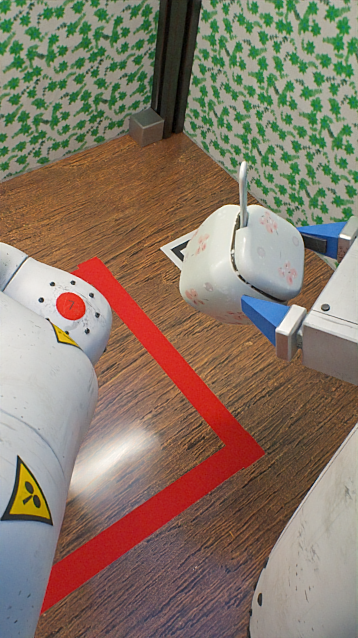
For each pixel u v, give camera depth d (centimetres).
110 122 89.7
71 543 57.3
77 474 61.2
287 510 61.4
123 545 57.6
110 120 89.4
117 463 62.4
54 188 85.0
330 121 70.8
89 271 76.8
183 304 75.4
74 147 88.6
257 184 86.6
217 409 67.3
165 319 73.8
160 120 90.8
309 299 78.2
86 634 52.9
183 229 83.1
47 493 22.5
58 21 72.5
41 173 86.5
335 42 65.5
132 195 85.9
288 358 43.7
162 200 86.0
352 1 61.6
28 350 29.9
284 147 78.9
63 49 75.7
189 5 79.2
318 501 23.2
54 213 82.2
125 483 61.2
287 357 43.7
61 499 24.0
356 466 20.0
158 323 73.3
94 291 42.1
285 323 42.6
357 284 43.2
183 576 56.6
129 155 90.9
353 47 63.9
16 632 20.1
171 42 81.6
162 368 69.6
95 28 76.5
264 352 72.5
